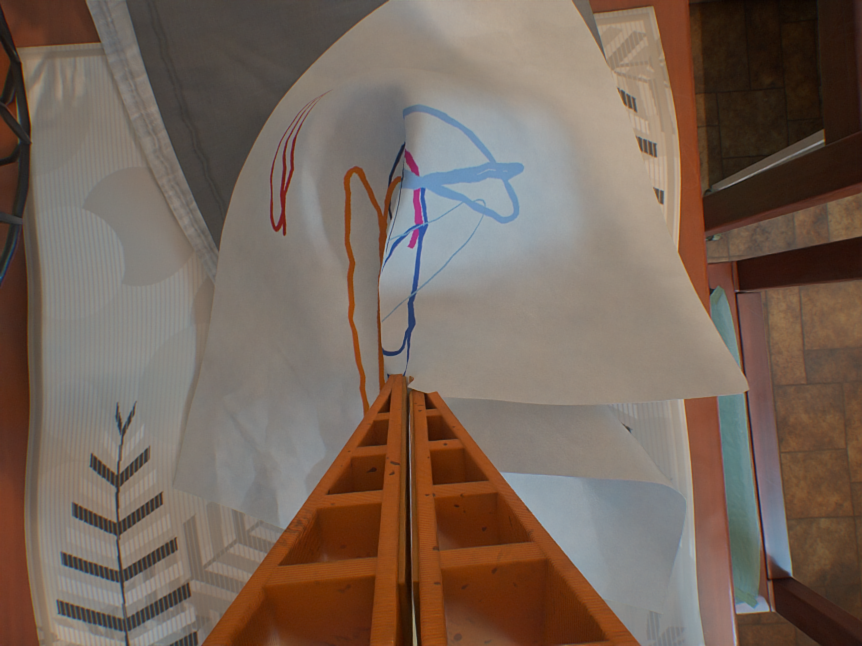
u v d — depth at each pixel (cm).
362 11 19.2
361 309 15.3
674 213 19.2
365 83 13.8
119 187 19.6
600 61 18.9
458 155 13.6
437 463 9.4
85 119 19.6
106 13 19.5
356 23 19.2
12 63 15.9
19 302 19.9
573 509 16.6
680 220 19.5
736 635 19.2
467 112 13.7
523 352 14.2
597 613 5.4
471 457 9.0
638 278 16.8
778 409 92.3
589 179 17.5
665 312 16.0
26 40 20.1
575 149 17.4
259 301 17.4
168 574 19.4
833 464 91.9
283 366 17.0
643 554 16.4
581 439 13.8
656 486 15.3
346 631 6.5
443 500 7.8
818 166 31.7
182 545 19.4
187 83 19.3
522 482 16.1
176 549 19.4
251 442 18.2
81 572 19.3
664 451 19.0
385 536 6.9
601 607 5.5
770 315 92.6
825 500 91.9
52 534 19.4
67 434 19.4
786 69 93.4
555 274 16.5
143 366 19.4
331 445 16.5
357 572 6.3
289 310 16.3
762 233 92.9
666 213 19.2
